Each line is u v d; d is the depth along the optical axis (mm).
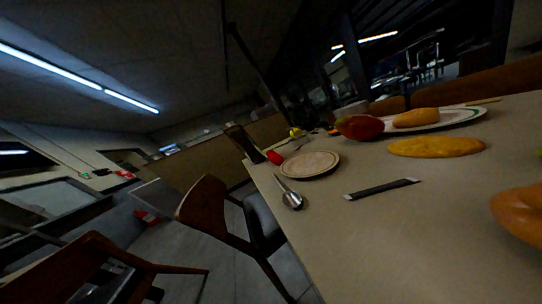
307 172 293
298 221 174
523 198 73
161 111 2704
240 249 381
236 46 1760
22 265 886
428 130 258
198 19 1203
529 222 72
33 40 882
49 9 781
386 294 86
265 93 3581
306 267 120
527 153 136
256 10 1362
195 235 1114
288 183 286
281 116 1862
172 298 661
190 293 648
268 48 2116
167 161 1380
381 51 5050
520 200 76
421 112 273
